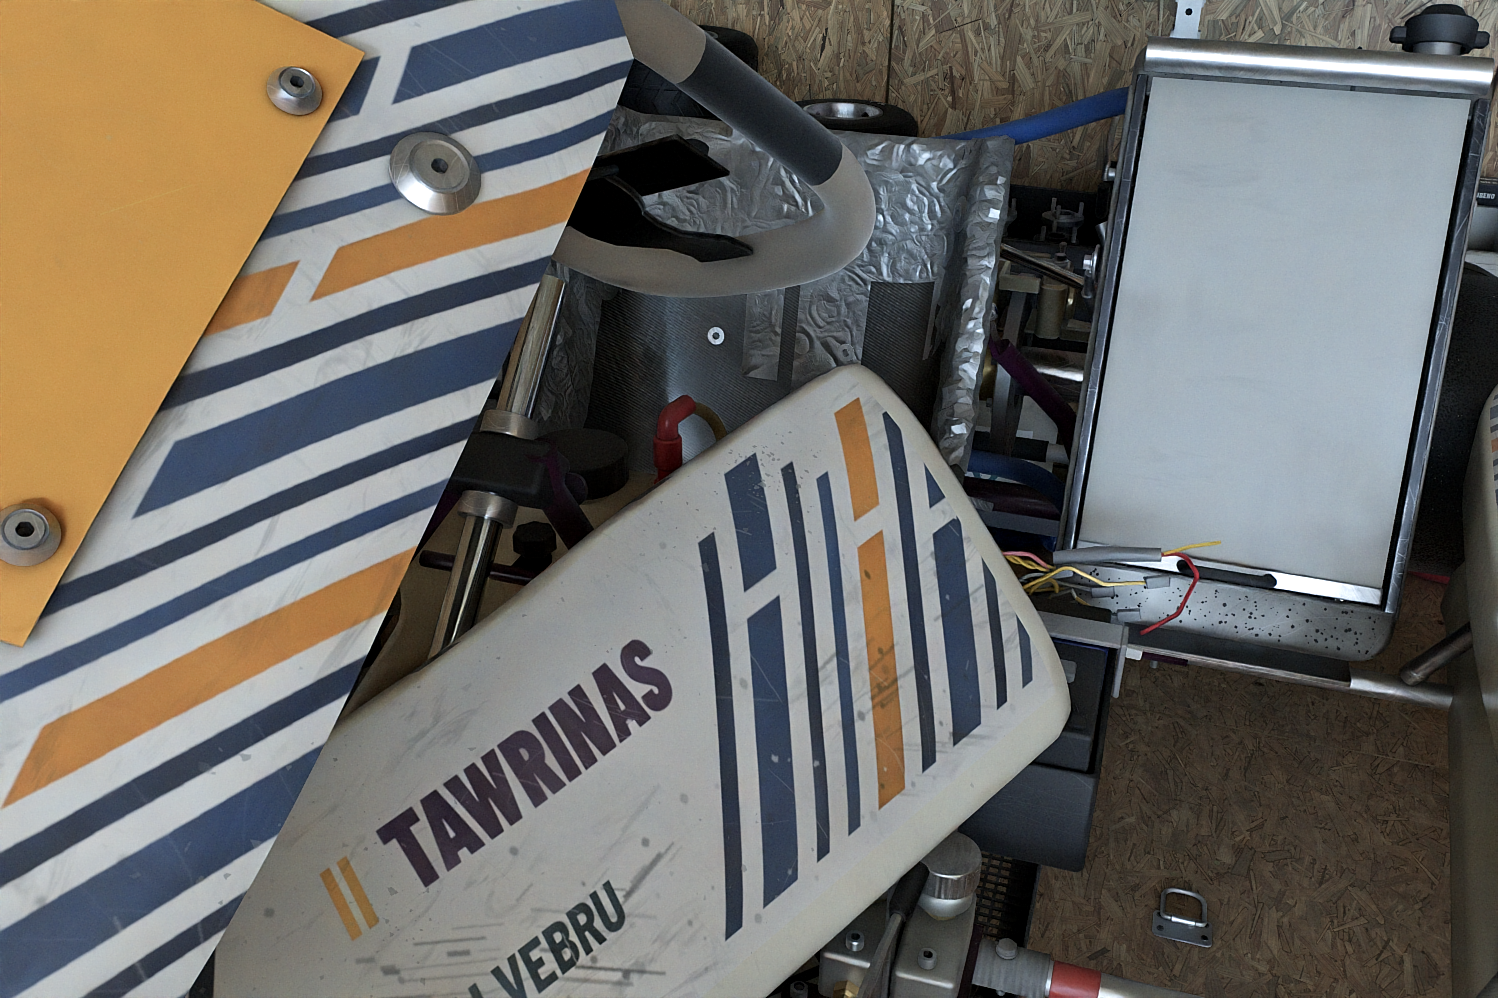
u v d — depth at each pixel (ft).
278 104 1.110
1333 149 3.038
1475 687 3.138
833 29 7.975
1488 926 2.460
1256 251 3.096
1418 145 2.989
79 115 1.044
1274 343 3.097
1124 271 3.180
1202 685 6.600
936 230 3.751
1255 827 5.681
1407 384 3.023
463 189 1.177
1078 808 2.603
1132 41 7.504
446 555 2.506
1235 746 6.173
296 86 1.125
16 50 1.046
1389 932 5.158
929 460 2.231
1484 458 2.994
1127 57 7.549
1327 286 3.058
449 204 1.170
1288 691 6.568
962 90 7.910
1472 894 2.548
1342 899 5.311
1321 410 3.077
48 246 0.998
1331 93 3.033
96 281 1.004
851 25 7.932
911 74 7.960
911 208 3.761
